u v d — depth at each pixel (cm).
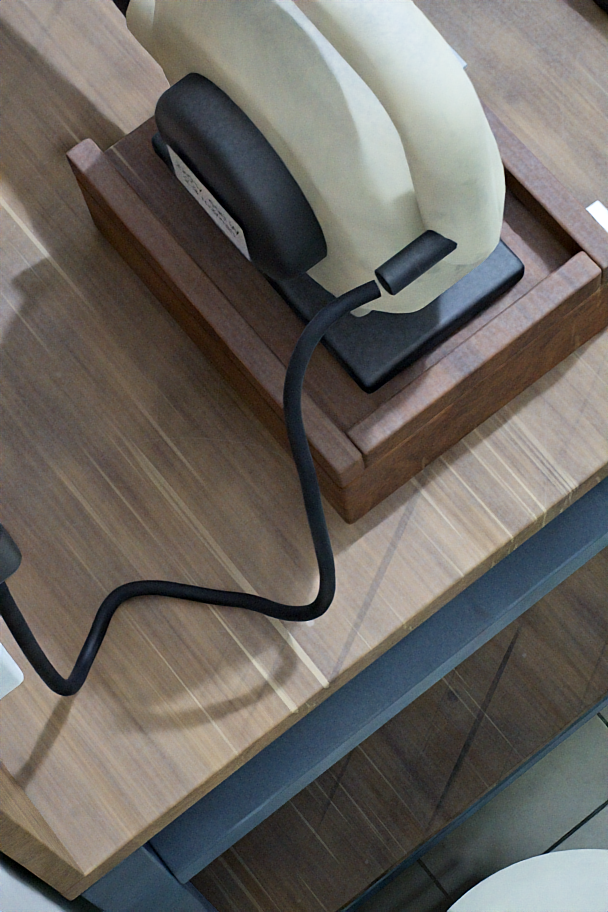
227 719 96.8
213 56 82.4
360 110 80.1
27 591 99.8
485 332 93.7
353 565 98.8
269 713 96.7
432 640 110.5
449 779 156.3
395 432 92.7
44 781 96.6
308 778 110.3
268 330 97.0
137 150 100.8
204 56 83.5
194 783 95.9
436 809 155.6
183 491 100.8
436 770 156.6
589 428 100.0
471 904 137.6
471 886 175.6
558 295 94.0
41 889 93.9
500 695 158.1
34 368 103.7
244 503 100.3
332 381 95.8
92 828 95.6
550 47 107.2
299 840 155.8
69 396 103.0
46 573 100.0
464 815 157.1
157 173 100.3
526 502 99.1
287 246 85.3
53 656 98.6
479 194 78.5
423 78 73.9
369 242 83.1
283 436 98.2
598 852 138.6
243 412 101.9
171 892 109.8
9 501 101.4
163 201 99.8
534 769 178.5
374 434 92.5
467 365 93.3
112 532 100.4
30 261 105.8
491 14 108.2
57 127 108.3
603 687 157.6
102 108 108.4
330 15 74.9
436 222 80.0
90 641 96.0
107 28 110.0
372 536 99.2
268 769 109.0
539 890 136.6
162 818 96.1
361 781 156.8
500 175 85.1
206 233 99.0
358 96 80.0
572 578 160.7
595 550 113.4
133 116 108.1
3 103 109.0
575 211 95.4
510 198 98.2
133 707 97.4
